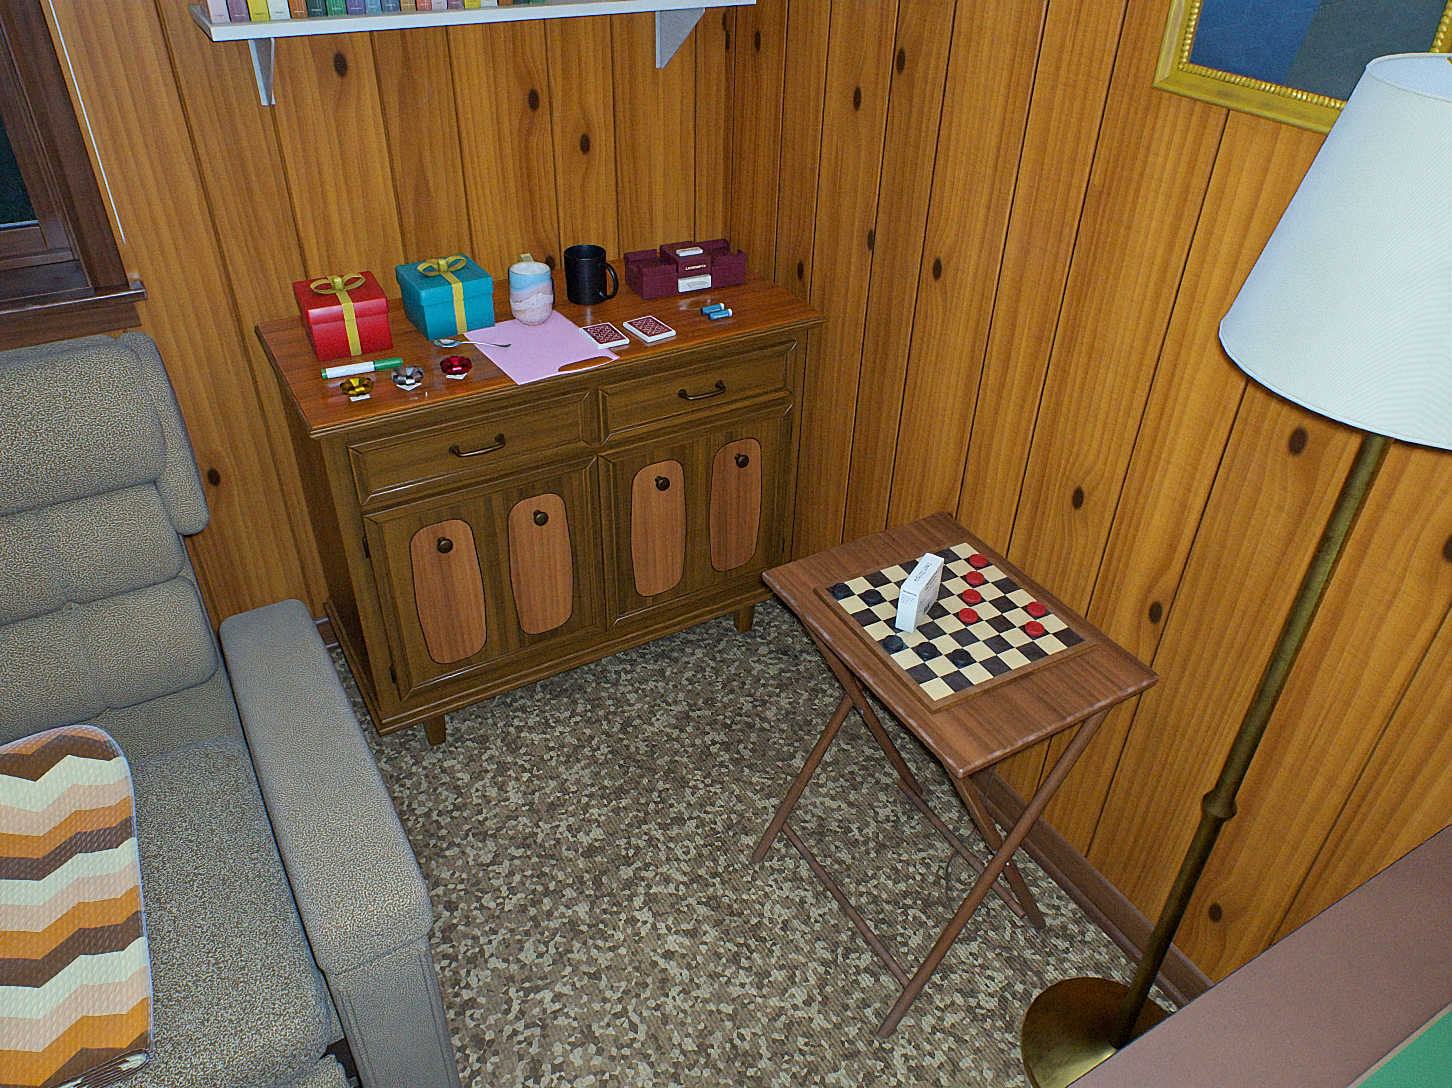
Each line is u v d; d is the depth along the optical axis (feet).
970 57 5.403
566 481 6.627
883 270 6.496
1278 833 5.062
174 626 5.093
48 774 4.674
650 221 7.728
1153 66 4.517
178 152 5.980
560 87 6.895
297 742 4.558
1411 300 2.792
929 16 5.573
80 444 4.630
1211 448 4.792
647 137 7.382
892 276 6.437
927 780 7.206
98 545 4.852
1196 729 5.328
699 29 7.176
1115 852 6.116
